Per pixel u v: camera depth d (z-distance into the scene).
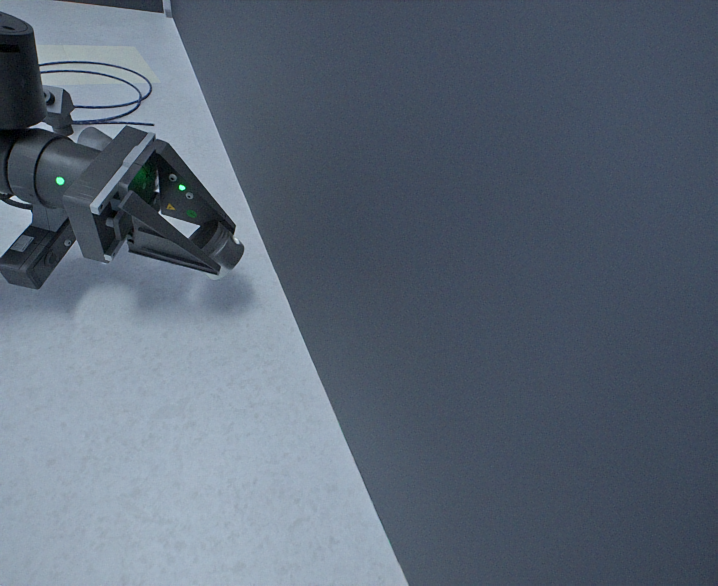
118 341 0.336
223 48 0.476
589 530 0.119
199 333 0.364
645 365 0.095
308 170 0.285
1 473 0.247
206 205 0.319
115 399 0.302
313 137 0.264
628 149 0.089
